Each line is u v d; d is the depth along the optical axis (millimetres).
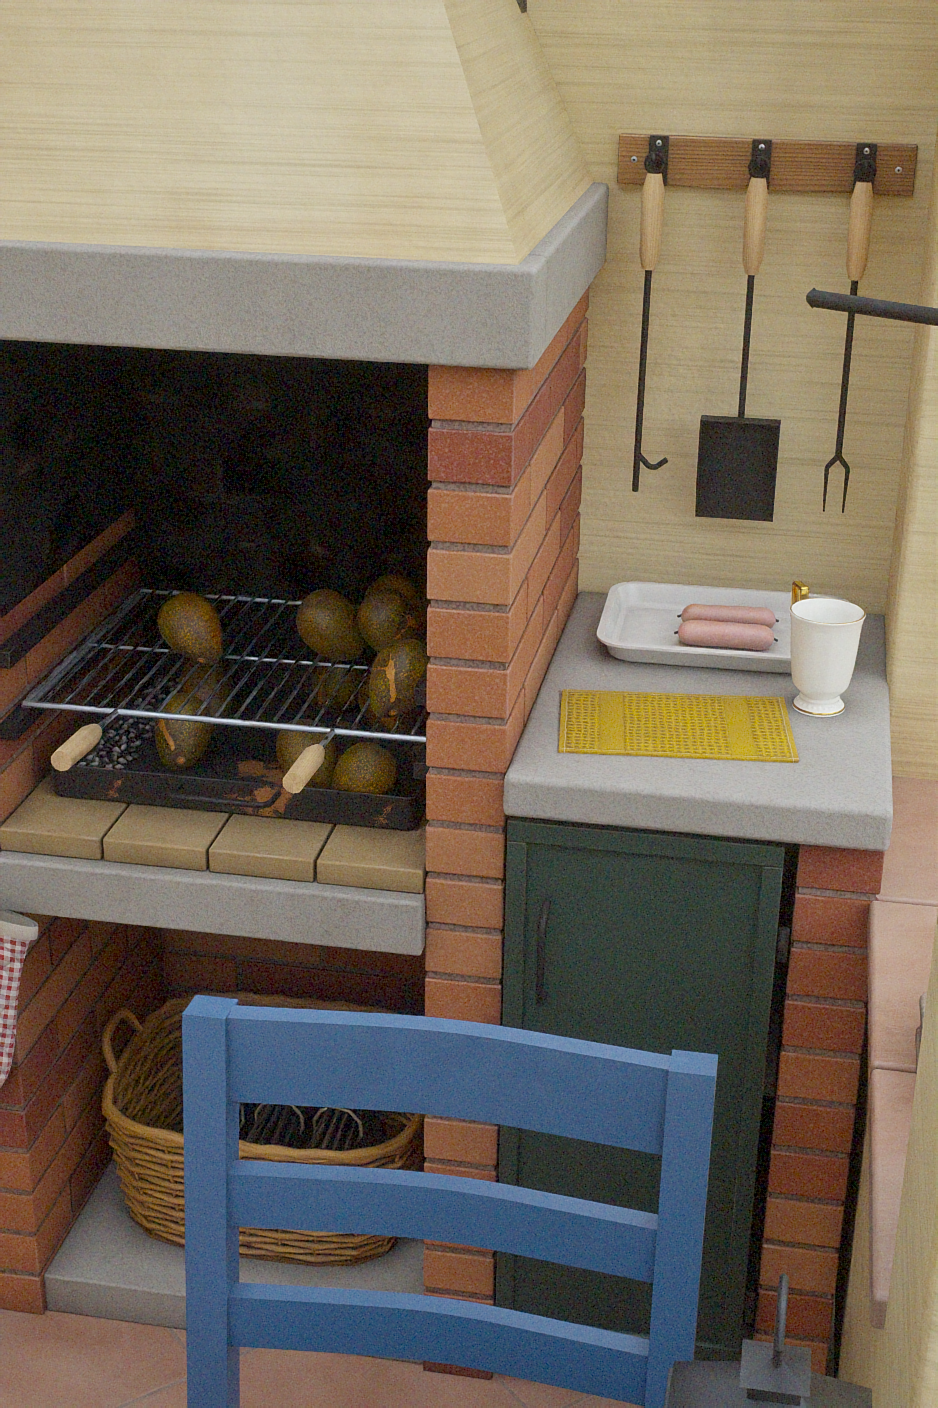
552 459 2232
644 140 2347
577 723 2182
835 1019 2128
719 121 2336
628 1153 2244
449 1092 1461
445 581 2009
